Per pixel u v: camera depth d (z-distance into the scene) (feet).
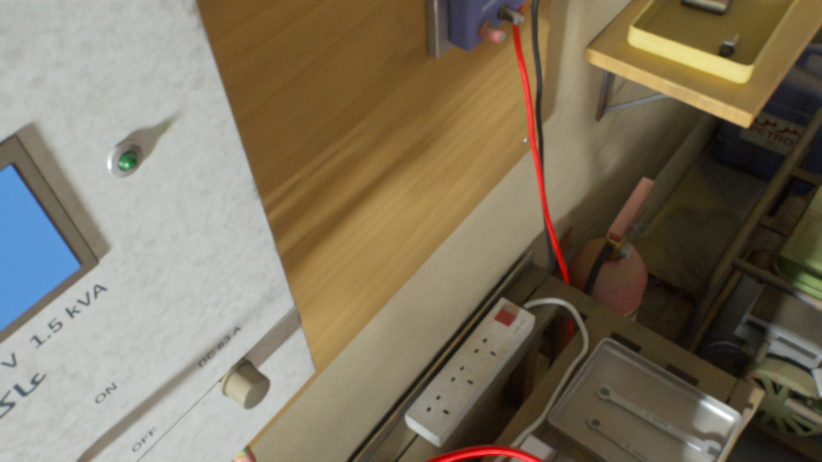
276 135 1.857
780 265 4.770
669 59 3.354
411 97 2.292
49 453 1.142
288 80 1.796
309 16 1.750
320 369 2.669
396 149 2.368
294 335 1.580
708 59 3.228
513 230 3.843
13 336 0.981
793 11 3.519
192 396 1.381
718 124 7.300
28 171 0.876
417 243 2.828
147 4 0.908
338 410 3.122
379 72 2.090
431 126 2.482
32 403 1.065
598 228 5.320
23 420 1.066
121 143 0.970
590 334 3.858
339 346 2.705
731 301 6.295
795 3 3.433
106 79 0.911
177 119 1.033
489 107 2.775
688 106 5.818
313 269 2.304
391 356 3.313
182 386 1.340
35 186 0.893
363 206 2.369
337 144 2.090
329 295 2.465
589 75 3.666
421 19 2.134
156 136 1.017
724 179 7.127
